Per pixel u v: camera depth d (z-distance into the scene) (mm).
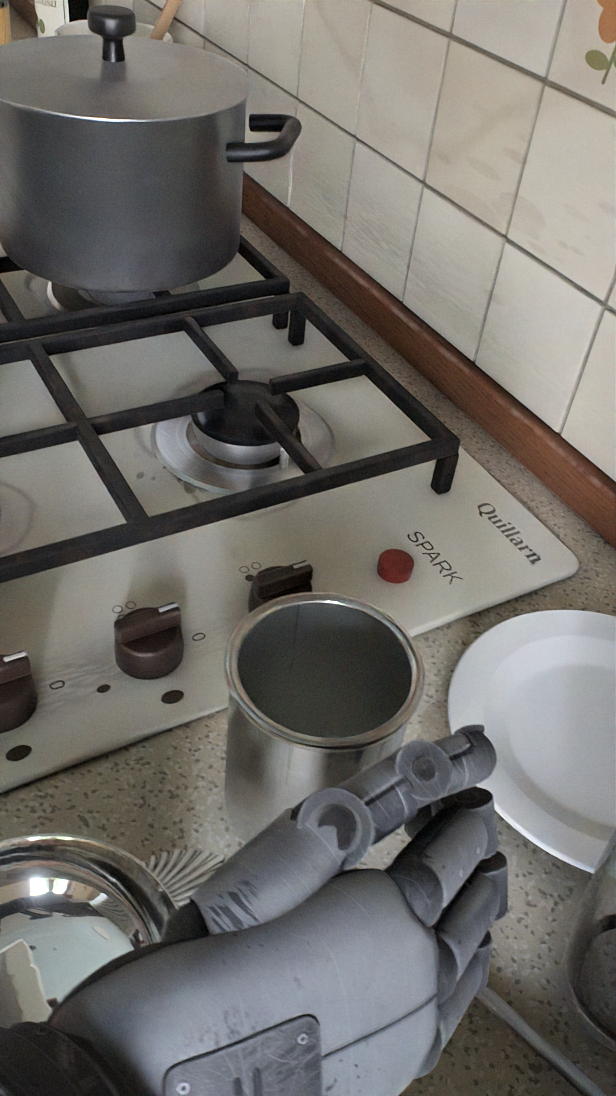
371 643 389
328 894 231
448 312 687
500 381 655
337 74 726
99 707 452
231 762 381
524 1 537
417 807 262
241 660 369
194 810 423
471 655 488
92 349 697
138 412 567
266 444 592
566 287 573
